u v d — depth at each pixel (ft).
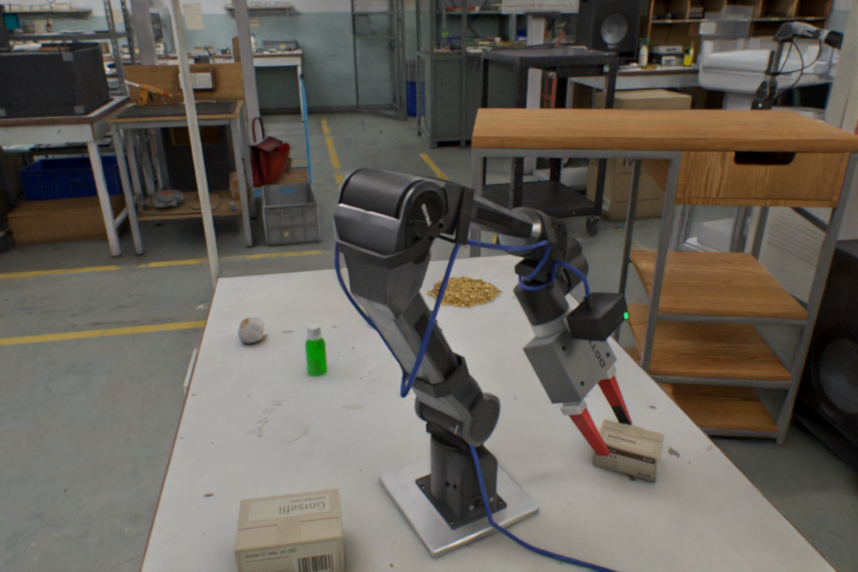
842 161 5.659
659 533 2.461
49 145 14.277
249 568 2.196
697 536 2.445
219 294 4.540
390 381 3.471
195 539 2.461
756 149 5.701
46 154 13.824
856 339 6.149
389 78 25.711
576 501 2.623
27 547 5.692
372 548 2.410
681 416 3.148
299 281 4.735
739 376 6.630
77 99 11.110
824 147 5.632
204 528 2.512
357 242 1.875
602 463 2.794
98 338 9.257
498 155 5.973
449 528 2.451
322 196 15.924
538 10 15.855
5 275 11.474
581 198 13.217
